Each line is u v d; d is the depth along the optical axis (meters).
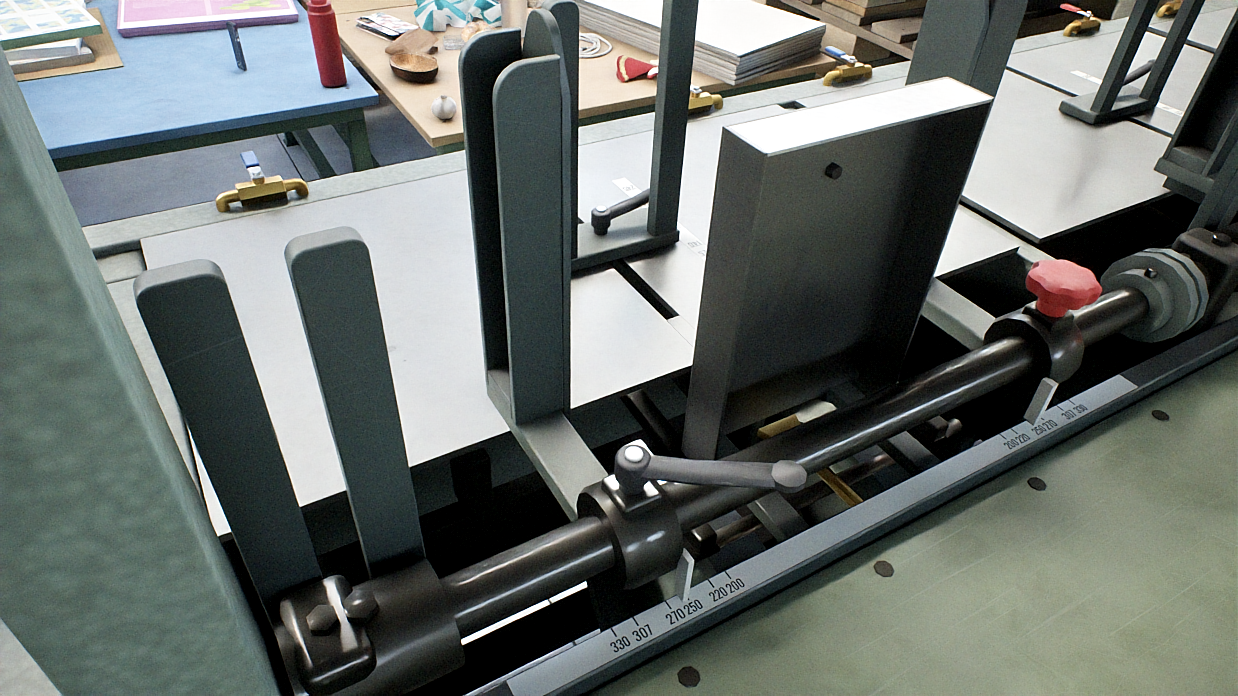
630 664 0.373
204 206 0.675
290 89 1.749
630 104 1.794
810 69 2.009
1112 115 0.896
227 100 1.691
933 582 0.419
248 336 0.547
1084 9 2.089
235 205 0.678
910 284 0.469
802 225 0.414
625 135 0.817
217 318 0.241
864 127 0.355
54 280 0.155
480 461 0.586
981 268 0.726
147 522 0.198
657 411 0.610
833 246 0.437
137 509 0.194
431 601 0.321
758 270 0.416
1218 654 0.394
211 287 0.235
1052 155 0.824
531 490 0.649
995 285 0.718
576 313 0.583
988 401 0.763
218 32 1.997
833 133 0.349
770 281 0.427
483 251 0.406
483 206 0.391
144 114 1.622
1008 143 0.842
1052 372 0.477
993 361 0.471
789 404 0.508
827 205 0.415
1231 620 0.409
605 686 0.368
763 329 0.448
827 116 0.362
